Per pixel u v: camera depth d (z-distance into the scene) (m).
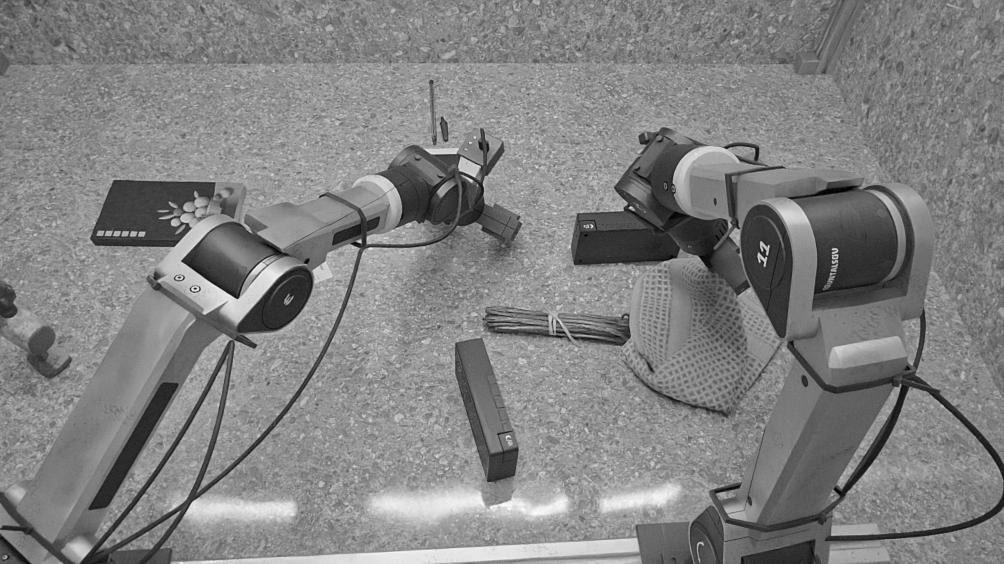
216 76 1.197
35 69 1.185
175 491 0.781
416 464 0.815
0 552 0.546
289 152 1.100
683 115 1.200
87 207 1.014
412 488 0.798
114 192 1.010
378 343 0.907
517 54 1.246
